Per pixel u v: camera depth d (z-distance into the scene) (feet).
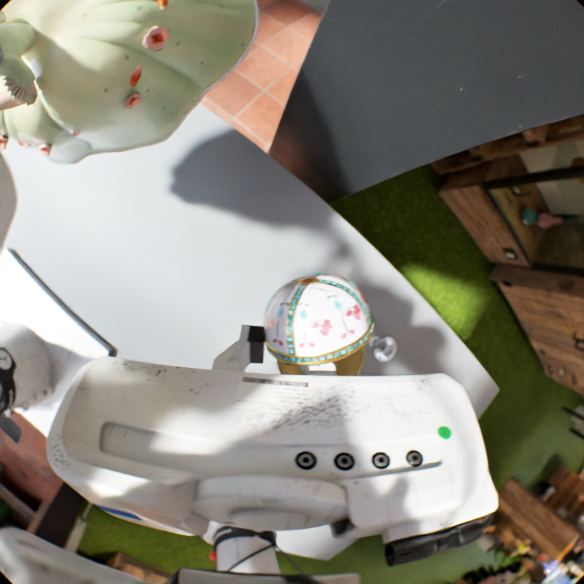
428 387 0.425
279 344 0.492
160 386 0.387
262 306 1.616
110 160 1.322
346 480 0.295
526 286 3.962
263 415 0.370
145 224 1.426
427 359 1.894
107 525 4.279
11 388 0.963
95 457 0.262
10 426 3.527
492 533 5.473
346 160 1.219
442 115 0.607
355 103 0.814
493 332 5.239
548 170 2.241
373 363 1.807
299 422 0.365
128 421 0.327
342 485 0.289
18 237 1.245
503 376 5.587
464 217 4.409
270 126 3.814
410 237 4.532
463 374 1.999
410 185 4.403
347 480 0.295
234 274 1.561
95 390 0.354
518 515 5.389
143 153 1.358
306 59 0.739
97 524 4.204
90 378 0.368
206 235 1.502
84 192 1.317
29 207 1.237
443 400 0.401
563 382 5.023
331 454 0.334
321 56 0.688
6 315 1.238
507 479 6.741
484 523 0.256
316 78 0.808
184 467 0.296
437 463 0.316
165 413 0.350
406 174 4.323
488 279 5.021
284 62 3.663
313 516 0.291
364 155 1.079
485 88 0.431
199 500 0.256
